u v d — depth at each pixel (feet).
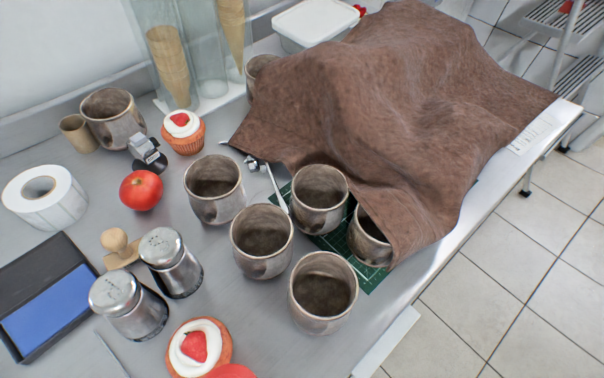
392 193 1.548
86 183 1.923
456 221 1.594
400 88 2.017
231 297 1.571
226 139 2.145
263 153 2.021
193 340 1.228
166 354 1.288
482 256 4.864
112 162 2.015
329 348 1.457
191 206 1.689
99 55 2.121
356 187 1.610
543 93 2.448
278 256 1.426
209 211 1.626
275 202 1.865
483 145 1.776
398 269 1.670
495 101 2.386
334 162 1.954
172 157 2.048
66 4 1.864
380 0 3.816
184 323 1.345
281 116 2.073
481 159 1.804
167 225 1.780
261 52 2.690
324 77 1.836
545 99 2.413
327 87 1.845
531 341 4.233
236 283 1.609
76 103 2.083
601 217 5.297
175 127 1.892
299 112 2.012
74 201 1.726
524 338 4.248
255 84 2.051
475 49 2.484
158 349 1.440
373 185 1.762
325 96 1.881
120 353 1.429
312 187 1.814
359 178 1.834
